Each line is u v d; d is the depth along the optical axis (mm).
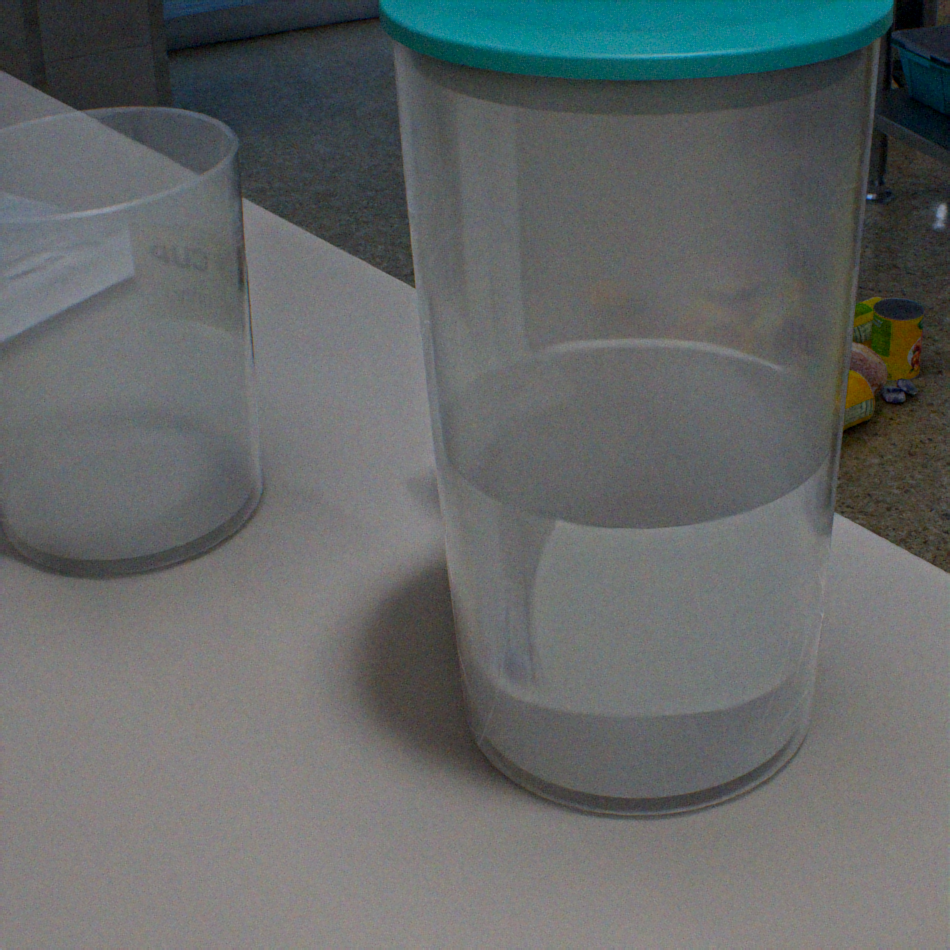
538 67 275
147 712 394
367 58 3960
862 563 453
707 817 366
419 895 344
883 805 369
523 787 374
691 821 365
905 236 3000
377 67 3894
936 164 3330
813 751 385
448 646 419
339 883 346
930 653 418
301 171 3285
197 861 350
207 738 386
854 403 2342
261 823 361
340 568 449
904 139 2854
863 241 2977
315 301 596
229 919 336
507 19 285
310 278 613
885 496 2229
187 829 359
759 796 372
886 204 3135
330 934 333
